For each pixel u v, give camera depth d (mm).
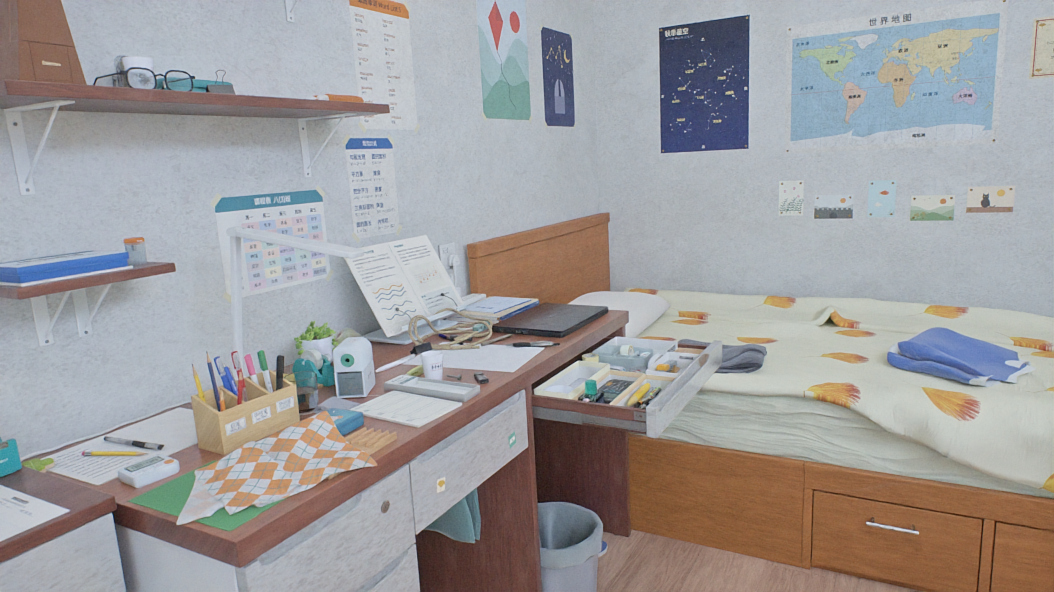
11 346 1217
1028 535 1737
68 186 1287
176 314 1488
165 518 988
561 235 2972
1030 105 2539
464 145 2401
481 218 2517
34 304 1242
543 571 1745
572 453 2291
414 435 1242
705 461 2124
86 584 976
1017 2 2501
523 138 2756
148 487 1090
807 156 2939
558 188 3046
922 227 2782
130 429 1345
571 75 3103
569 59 3078
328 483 1070
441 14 2252
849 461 1937
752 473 2058
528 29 2750
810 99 2891
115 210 1364
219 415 1188
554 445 2320
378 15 1991
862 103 2800
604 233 3382
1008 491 1773
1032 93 2530
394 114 2072
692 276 3284
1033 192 2584
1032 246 2617
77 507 970
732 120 3059
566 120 3081
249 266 1645
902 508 1871
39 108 1173
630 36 3210
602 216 3325
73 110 1272
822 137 2896
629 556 2148
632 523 2293
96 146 1327
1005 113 2580
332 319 1891
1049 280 2612
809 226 2989
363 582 1141
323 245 1344
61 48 1120
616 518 2256
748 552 2112
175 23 1455
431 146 2239
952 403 1801
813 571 2022
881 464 1900
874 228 2867
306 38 1765
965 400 1803
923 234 2785
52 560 935
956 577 1838
